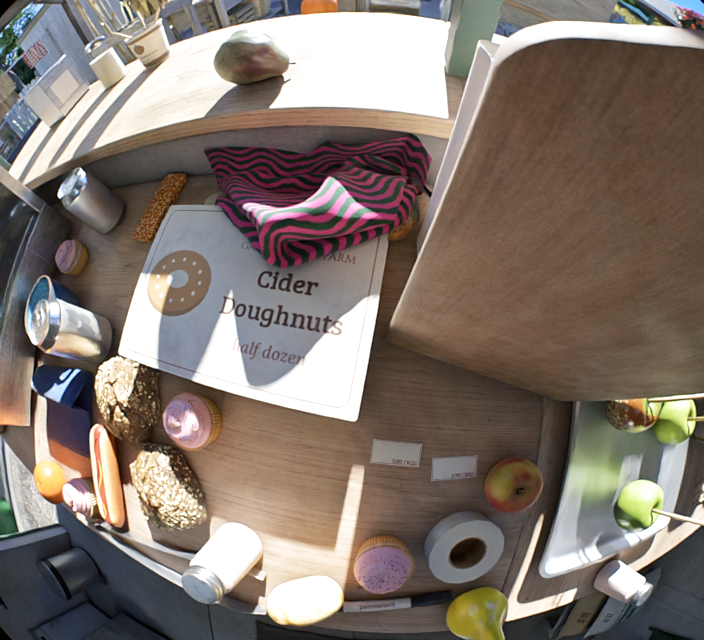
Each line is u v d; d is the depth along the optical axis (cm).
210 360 23.8
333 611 19.3
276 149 32.0
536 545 24.0
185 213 27.6
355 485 26.9
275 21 30.4
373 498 26.5
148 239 32.6
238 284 25.4
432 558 22.2
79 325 23.8
